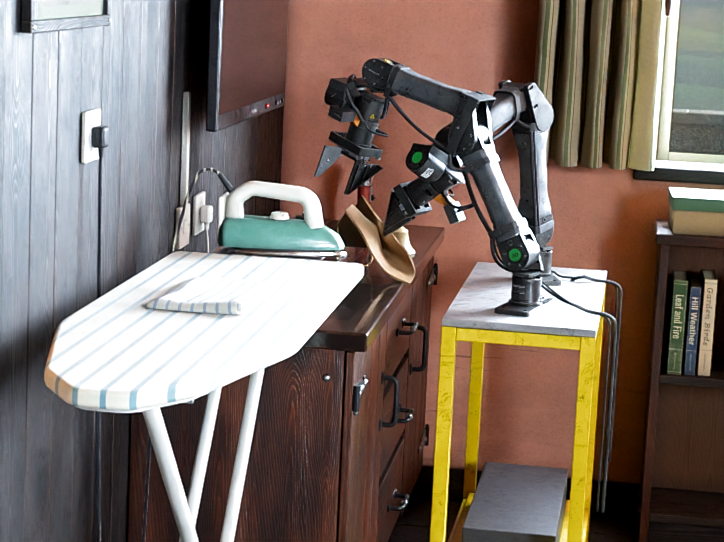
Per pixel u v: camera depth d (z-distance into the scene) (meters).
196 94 3.849
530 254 3.827
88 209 3.120
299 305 2.971
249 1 3.878
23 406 2.844
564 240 4.807
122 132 3.297
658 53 4.523
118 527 3.461
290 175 4.882
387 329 3.883
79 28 2.995
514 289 3.847
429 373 4.913
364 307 3.630
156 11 3.478
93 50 3.084
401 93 3.917
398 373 4.161
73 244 3.046
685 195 4.507
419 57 4.785
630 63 4.535
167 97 3.609
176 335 2.696
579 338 3.682
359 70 4.812
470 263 4.851
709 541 4.618
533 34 4.735
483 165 3.842
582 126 4.718
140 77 3.393
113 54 3.205
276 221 3.494
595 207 4.782
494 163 3.862
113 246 3.292
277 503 3.465
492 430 4.913
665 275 4.510
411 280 3.960
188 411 3.461
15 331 2.780
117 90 3.247
